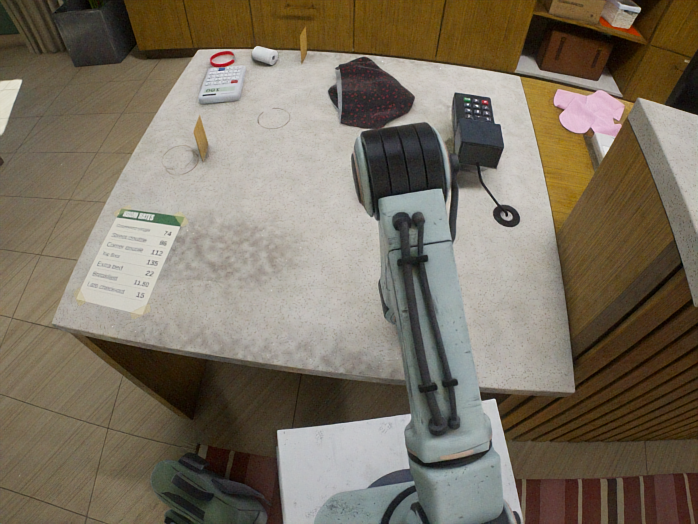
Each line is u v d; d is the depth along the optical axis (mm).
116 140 2003
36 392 1320
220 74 1017
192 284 722
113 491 1172
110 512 1135
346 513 404
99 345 778
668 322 508
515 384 644
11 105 2228
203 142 863
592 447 1287
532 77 2268
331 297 717
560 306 717
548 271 754
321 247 768
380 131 305
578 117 997
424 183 296
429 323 286
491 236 791
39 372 1361
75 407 1307
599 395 783
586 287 651
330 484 582
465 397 279
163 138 914
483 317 704
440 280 289
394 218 290
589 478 1230
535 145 932
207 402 1353
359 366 656
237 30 2172
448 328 285
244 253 757
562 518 1161
